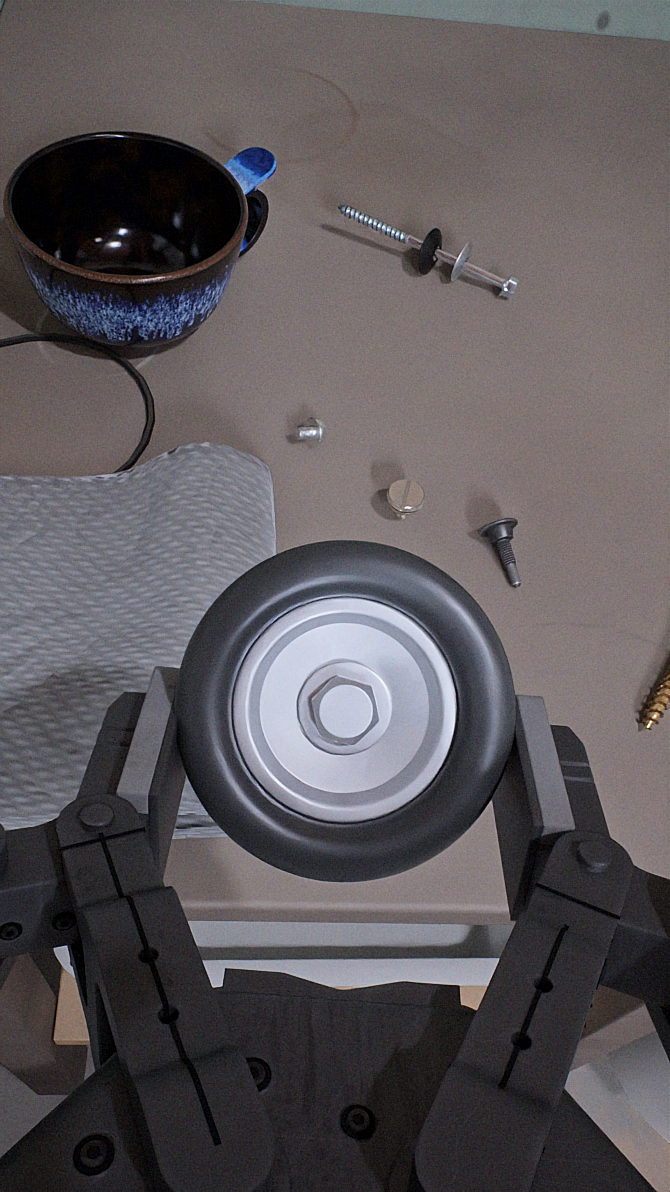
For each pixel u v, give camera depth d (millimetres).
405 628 181
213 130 583
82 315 441
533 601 430
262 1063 122
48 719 364
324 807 180
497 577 435
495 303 528
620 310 535
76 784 347
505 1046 120
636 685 413
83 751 352
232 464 420
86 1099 117
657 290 546
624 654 420
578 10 690
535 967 130
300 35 645
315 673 183
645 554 449
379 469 460
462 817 176
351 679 180
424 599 176
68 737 357
